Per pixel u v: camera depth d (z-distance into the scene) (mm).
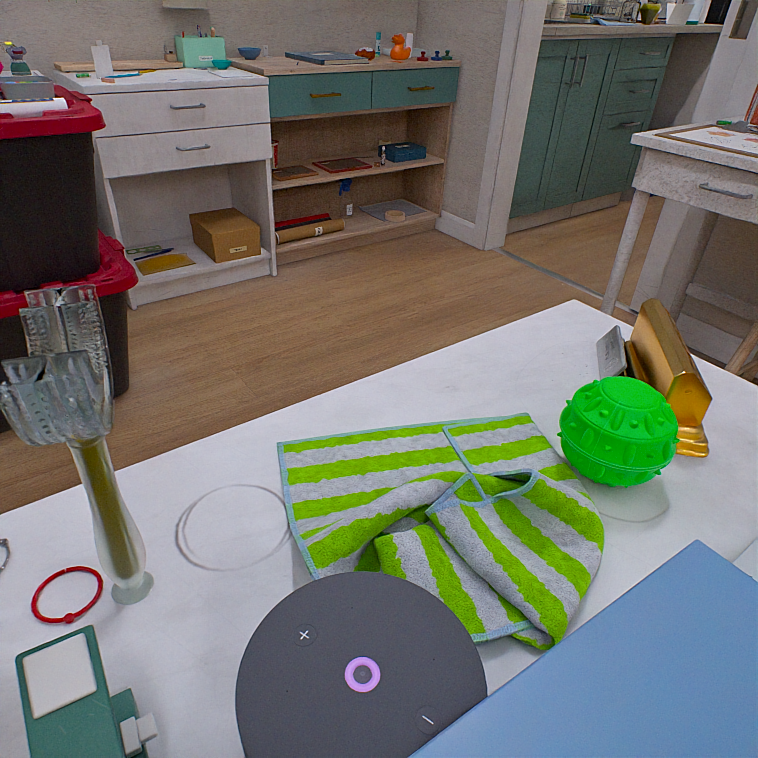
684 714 159
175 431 1559
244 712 218
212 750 256
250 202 2349
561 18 2847
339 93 2182
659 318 477
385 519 329
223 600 317
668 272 2025
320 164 2508
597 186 3118
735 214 1307
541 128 2641
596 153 2964
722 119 1638
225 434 432
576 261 2659
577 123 2773
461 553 330
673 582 194
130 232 2309
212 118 1927
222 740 260
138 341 1930
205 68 2085
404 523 357
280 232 2436
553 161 2795
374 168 2535
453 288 2369
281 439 430
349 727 214
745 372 1725
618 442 362
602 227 3059
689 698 162
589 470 383
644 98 2989
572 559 335
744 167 1254
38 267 1371
